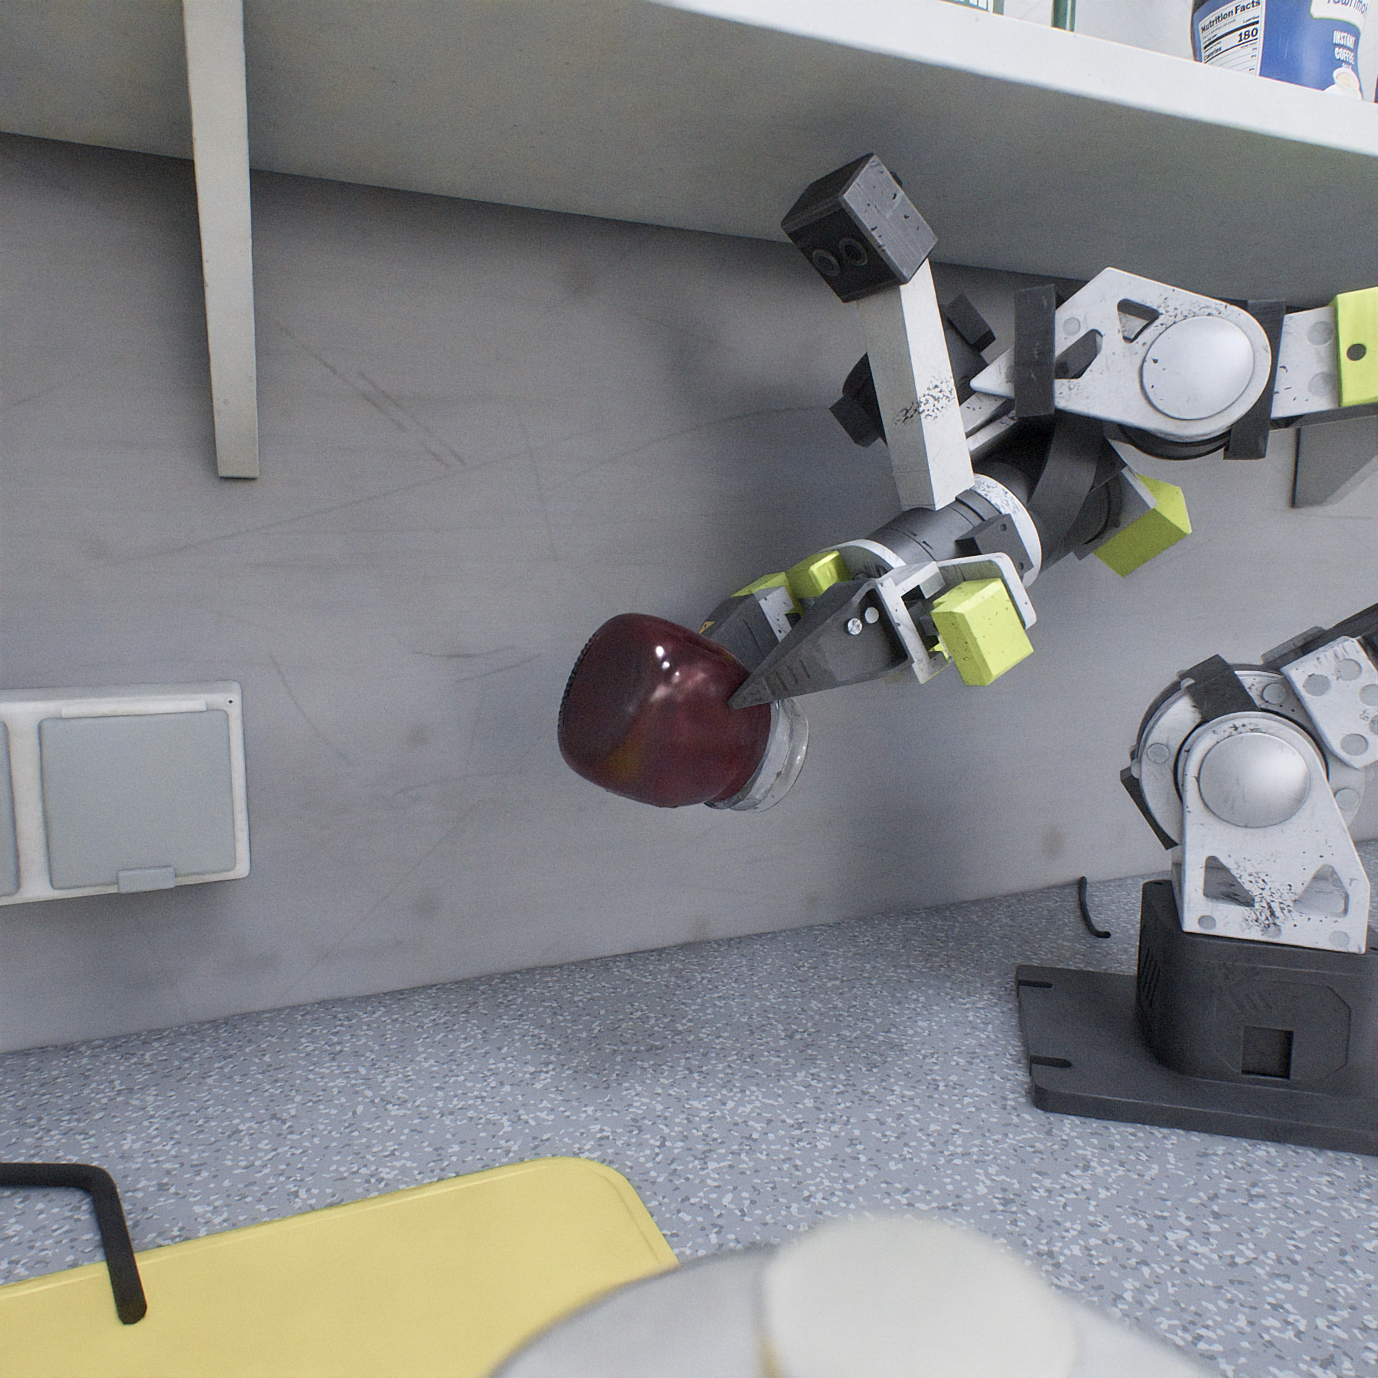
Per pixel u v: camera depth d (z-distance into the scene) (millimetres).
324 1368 279
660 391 540
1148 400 396
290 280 467
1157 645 697
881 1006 502
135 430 450
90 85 374
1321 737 399
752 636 444
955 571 373
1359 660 384
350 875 509
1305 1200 356
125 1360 282
